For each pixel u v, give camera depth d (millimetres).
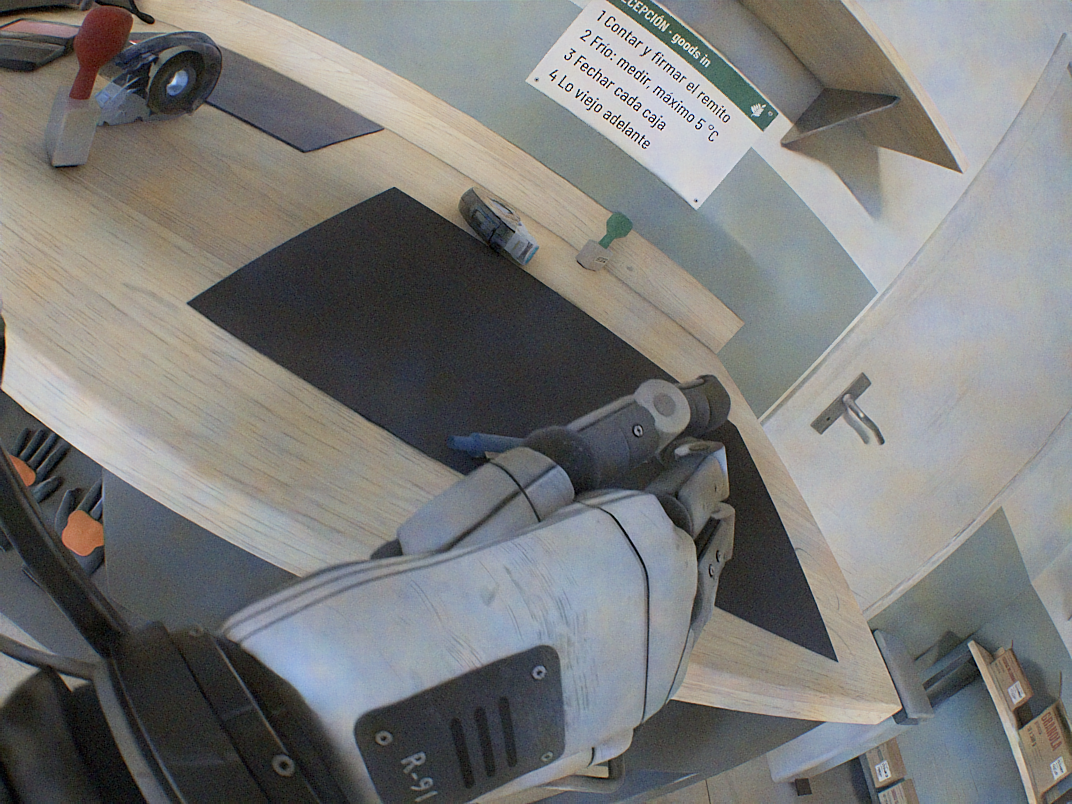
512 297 381
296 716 67
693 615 116
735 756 329
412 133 593
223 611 189
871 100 456
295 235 251
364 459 173
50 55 184
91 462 706
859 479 1006
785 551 362
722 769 383
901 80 374
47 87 176
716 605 243
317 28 507
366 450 176
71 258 132
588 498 115
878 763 1463
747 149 624
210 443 134
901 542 1163
